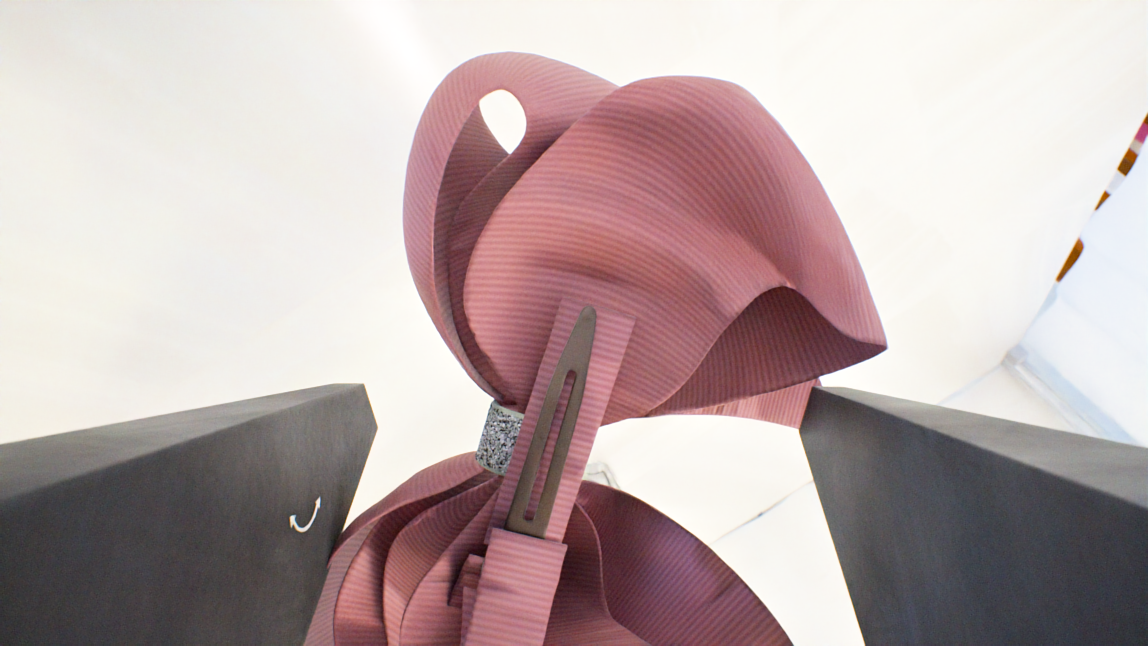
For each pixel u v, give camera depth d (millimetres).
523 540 90
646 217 88
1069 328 783
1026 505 53
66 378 253
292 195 240
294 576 83
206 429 67
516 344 93
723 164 84
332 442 95
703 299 88
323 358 308
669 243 87
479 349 99
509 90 85
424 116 94
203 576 64
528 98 86
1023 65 391
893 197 436
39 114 186
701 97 81
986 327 742
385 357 327
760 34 283
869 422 83
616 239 88
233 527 69
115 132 199
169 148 209
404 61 222
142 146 205
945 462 65
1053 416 856
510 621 89
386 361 329
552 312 93
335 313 291
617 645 96
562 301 89
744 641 102
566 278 93
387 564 99
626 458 555
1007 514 55
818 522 871
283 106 215
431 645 94
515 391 95
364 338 310
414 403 365
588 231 88
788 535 892
